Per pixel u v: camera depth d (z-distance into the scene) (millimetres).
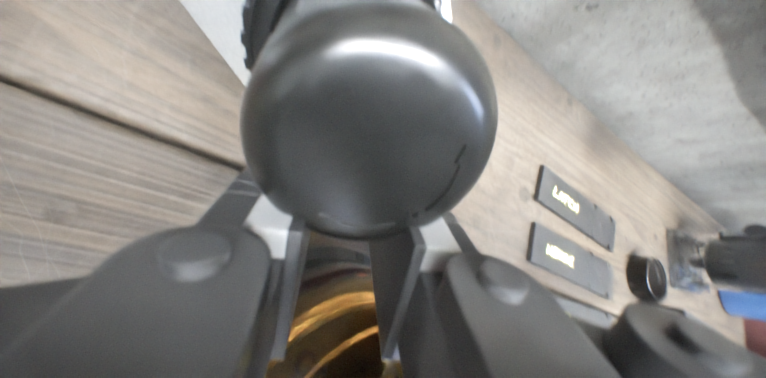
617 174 411
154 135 156
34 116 131
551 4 283
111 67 144
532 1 284
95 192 137
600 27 293
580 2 276
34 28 134
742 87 321
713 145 407
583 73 344
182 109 156
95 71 141
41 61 134
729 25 270
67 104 145
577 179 359
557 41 315
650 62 315
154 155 148
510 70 310
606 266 359
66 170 133
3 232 124
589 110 395
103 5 146
